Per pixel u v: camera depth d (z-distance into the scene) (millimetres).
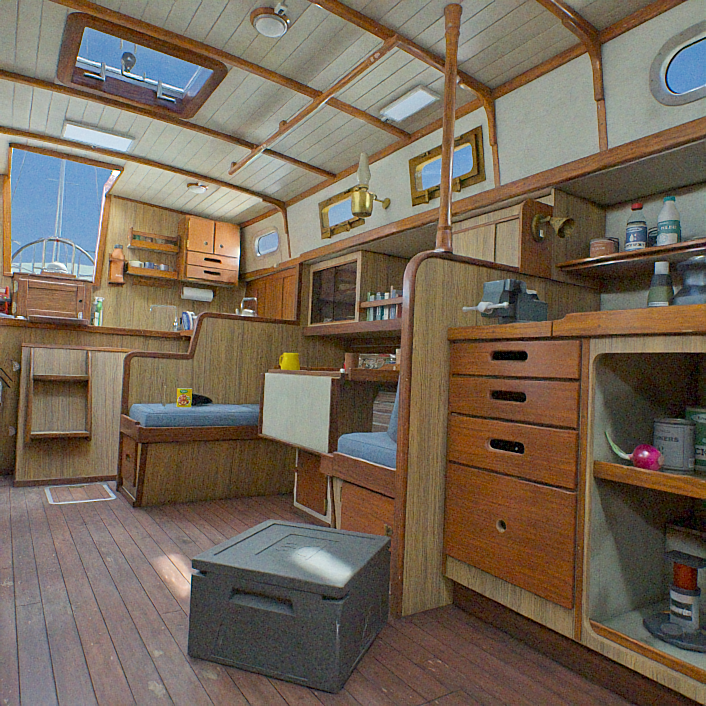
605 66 1785
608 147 1805
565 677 1334
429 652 1427
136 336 3732
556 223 1851
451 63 1740
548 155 1997
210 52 2073
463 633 1538
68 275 5389
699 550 1451
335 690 1219
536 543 1404
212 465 2880
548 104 1976
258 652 1289
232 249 4243
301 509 2675
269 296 4150
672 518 1548
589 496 1310
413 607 1652
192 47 2044
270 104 2483
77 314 3626
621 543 1408
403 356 1647
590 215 2124
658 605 1474
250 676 1278
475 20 1803
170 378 3178
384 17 1835
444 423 1724
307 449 2382
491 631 1558
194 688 1221
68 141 3032
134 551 2083
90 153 3207
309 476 2609
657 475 1211
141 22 1934
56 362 3372
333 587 1231
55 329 3465
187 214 4279
